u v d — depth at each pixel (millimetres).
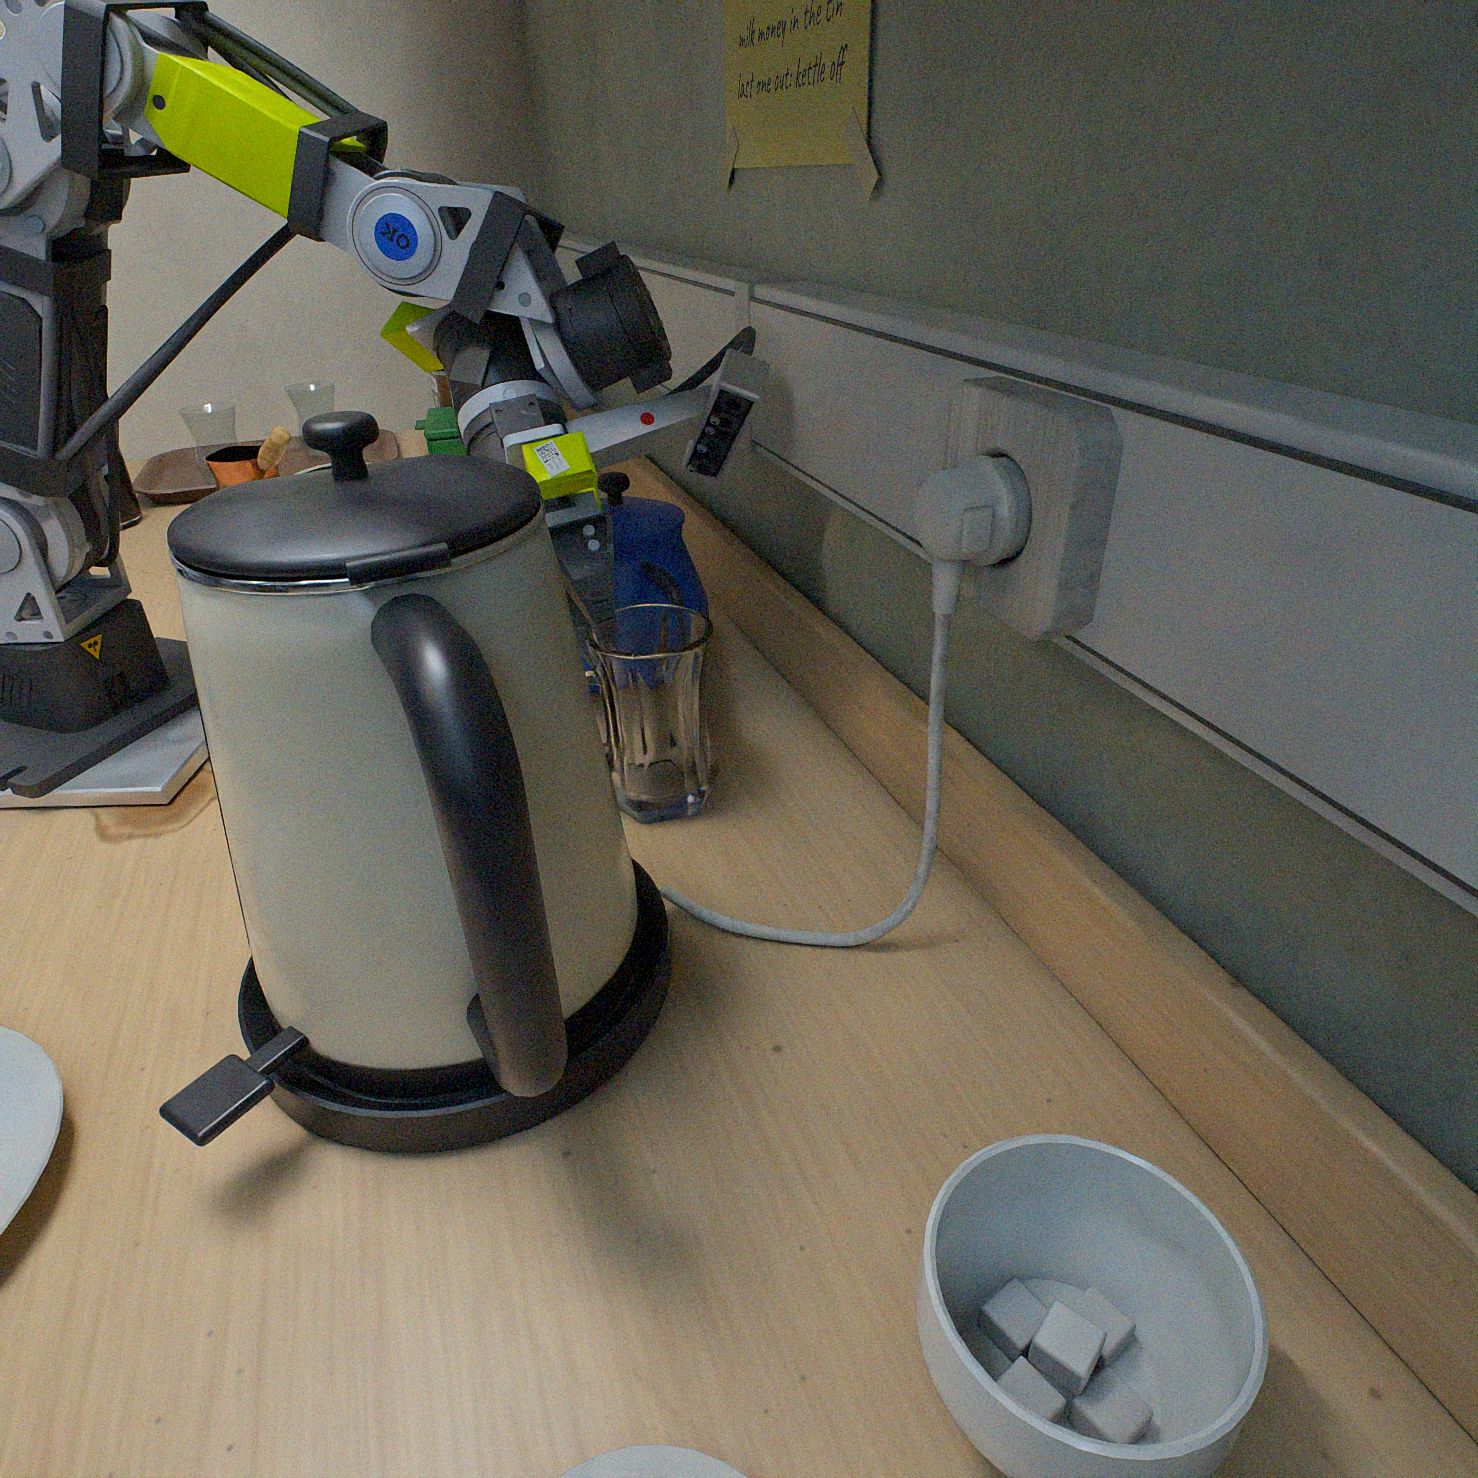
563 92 1063
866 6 456
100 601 594
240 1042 398
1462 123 227
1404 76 237
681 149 743
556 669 326
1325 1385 274
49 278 463
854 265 523
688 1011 407
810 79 522
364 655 278
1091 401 313
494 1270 312
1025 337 369
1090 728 410
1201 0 287
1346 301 264
